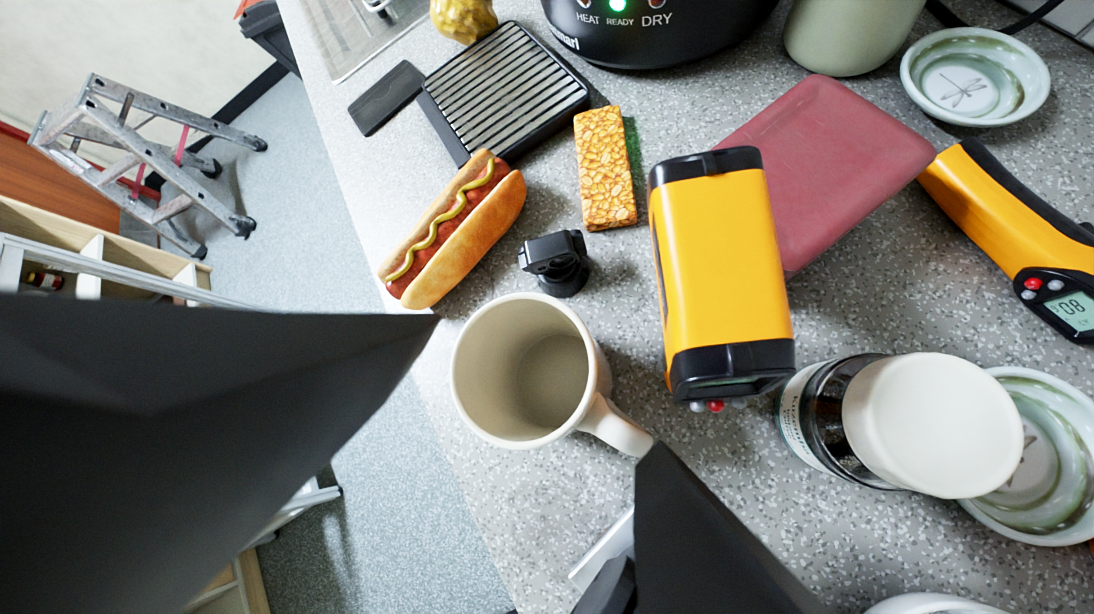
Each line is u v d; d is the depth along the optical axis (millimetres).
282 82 2217
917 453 121
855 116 185
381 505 1228
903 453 122
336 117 430
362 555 1195
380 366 51
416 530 1171
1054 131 216
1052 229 177
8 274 741
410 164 368
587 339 169
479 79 349
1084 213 200
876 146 178
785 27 276
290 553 1271
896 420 126
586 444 248
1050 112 220
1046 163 213
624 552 199
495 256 308
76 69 1654
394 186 365
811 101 195
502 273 302
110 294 1633
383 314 56
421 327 61
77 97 1283
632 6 252
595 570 213
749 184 103
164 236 1733
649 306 262
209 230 1980
